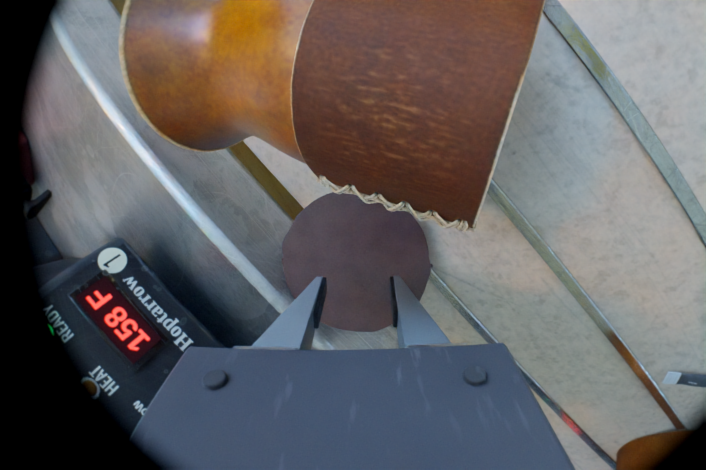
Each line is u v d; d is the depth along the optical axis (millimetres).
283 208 265
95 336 163
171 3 103
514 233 191
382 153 94
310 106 93
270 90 100
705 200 145
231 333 248
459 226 109
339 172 109
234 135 142
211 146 150
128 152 195
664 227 158
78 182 251
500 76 78
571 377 223
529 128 163
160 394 71
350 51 86
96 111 192
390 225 200
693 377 181
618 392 214
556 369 225
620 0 127
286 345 116
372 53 85
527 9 80
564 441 258
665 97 135
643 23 127
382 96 86
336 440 65
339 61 87
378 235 201
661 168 145
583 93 148
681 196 147
